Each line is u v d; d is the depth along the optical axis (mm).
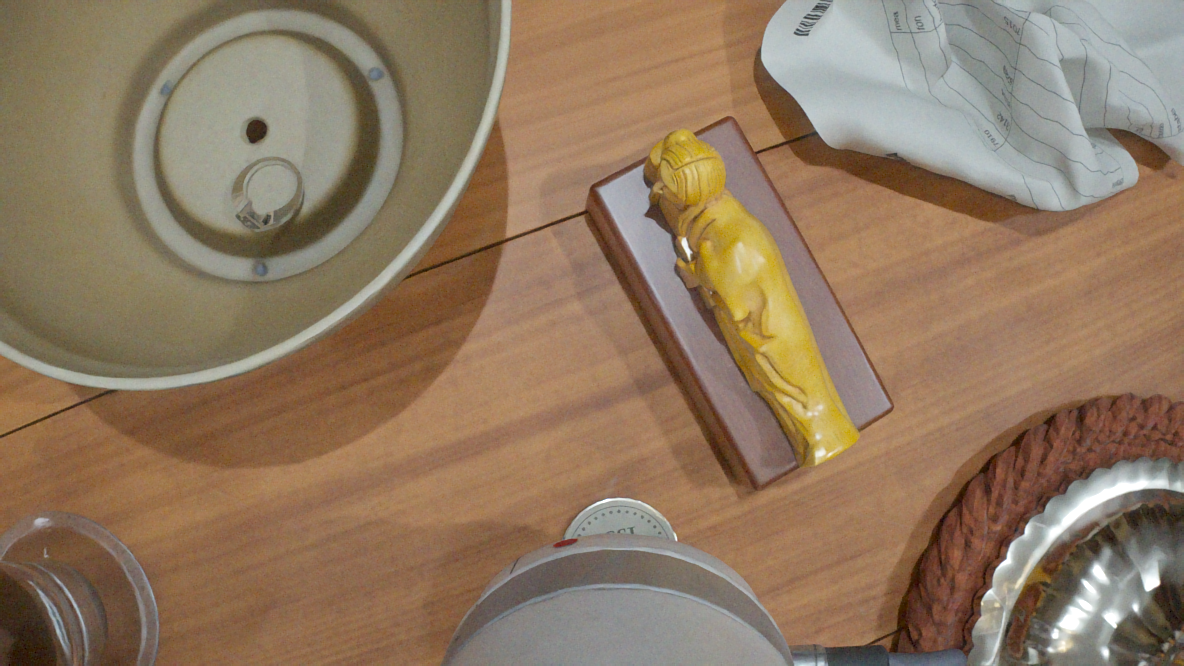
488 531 298
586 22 316
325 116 291
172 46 296
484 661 159
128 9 275
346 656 291
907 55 316
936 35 305
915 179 319
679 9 319
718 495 304
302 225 291
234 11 300
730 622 171
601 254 309
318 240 299
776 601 303
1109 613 275
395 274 200
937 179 320
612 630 155
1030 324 317
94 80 276
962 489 310
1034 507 302
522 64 313
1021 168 300
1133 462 301
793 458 283
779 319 259
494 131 310
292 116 291
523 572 195
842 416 271
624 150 313
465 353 303
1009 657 286
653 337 308
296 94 291
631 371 306
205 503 292
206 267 296
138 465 292
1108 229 323
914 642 290
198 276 284
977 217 320
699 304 285
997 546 301
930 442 311
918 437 311
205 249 297
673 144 261
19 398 290
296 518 294
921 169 320
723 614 173
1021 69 286
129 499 290
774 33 306
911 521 308
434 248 305
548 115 312
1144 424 300
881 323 313
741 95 317
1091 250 322
